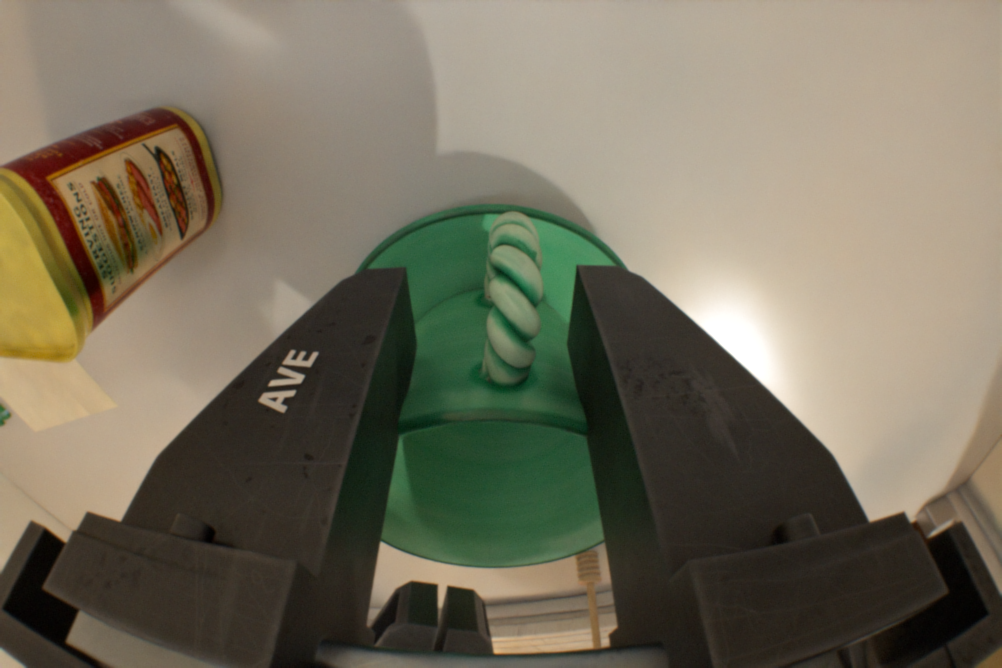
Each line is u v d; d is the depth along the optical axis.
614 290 0.087
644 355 0.070
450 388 0.091
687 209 0.140
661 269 0.155
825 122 0.114
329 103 0.124
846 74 0.102
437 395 0.090
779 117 0.116
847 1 0.087
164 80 0.117
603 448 0.071
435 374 0.100
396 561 0.332
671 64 0.111
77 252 0.077
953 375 0.185
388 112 0.126
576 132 0.127
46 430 0.274
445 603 0.125
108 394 0.225
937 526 0.289
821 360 0.179
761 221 0.139
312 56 0.115
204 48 0.111
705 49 0.107
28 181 0.064
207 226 0.141
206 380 0.206
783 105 0.113
